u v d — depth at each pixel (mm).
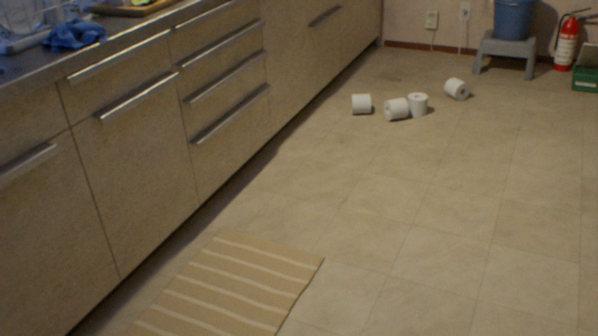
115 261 1634
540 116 2726
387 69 3395
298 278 1771
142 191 1690
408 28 3645
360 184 2257
